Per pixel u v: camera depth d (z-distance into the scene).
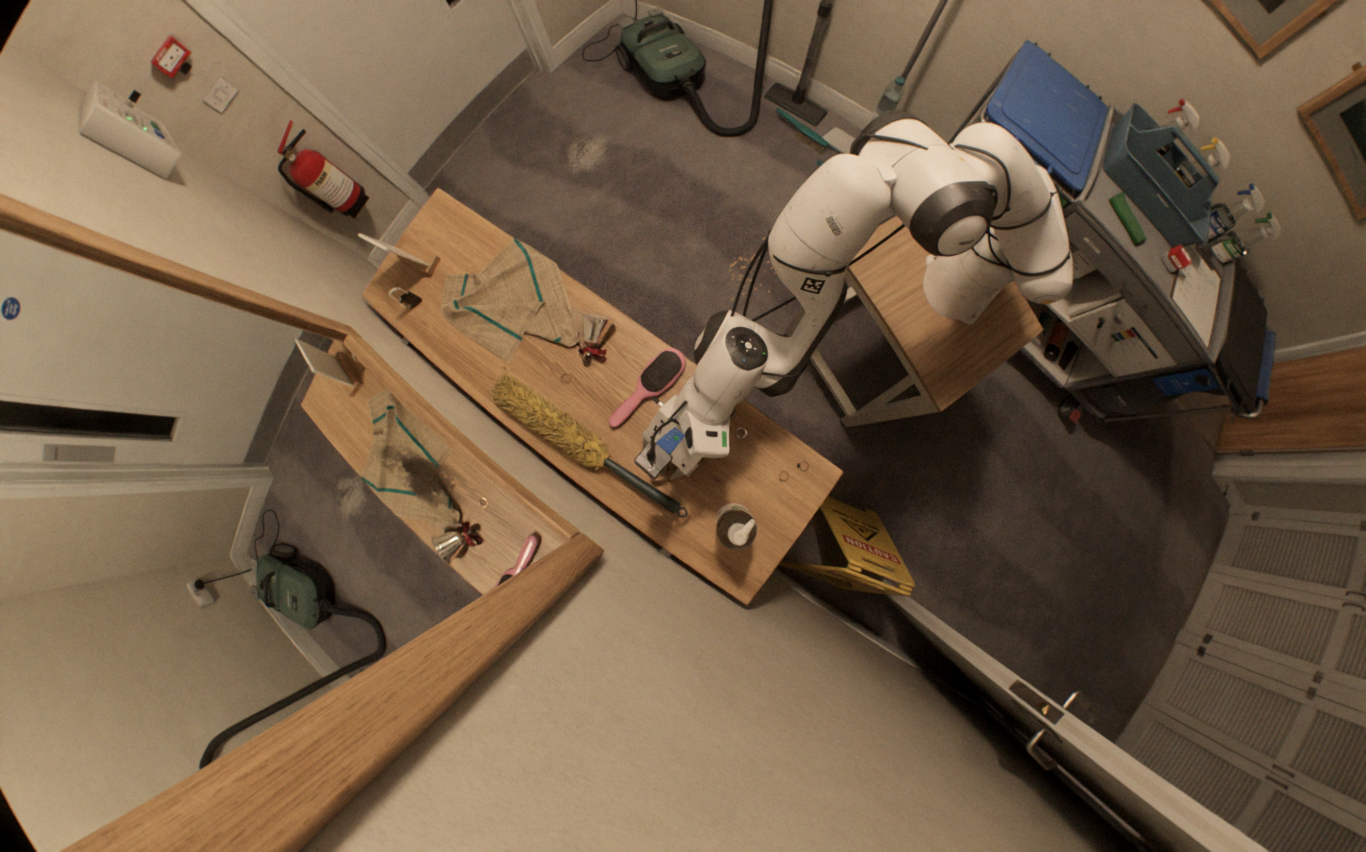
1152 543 1.680
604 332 0.896
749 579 0.904
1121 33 0.665
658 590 0.717
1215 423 1.716
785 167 1.788
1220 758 0.935
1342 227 0.413
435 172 1.770
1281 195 0.571
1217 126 0.630
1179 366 0.936
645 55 1.613
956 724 1.018
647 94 1.816
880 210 0.474
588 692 0.352
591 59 1.834
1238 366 0.782
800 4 1.336
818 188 0.479
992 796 0.598
